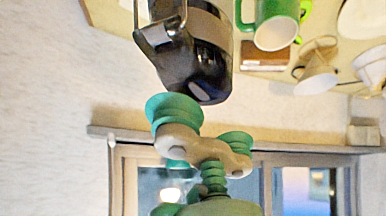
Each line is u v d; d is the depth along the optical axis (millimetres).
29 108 475
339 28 490
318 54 568
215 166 117
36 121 478
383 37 568
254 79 709
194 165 125
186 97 109
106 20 494
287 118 772
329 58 629
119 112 535
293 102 784
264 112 727
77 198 501
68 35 504
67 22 505
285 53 537
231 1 204
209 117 637
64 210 493
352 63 659
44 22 490
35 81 480
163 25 163
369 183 1027
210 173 114
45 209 481
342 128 899
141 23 491
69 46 503
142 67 560
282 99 762
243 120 690
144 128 558
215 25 184
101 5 458
